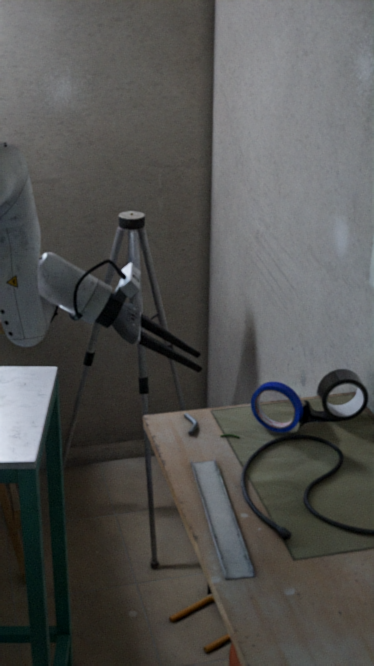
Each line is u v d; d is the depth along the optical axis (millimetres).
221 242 2794
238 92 2494
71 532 2791
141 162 2764
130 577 2605
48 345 2929
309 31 1971
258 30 2289
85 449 3113
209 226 2898
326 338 2036
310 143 2023
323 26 1896
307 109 2022
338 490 1580
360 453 1689
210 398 3101
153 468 3115
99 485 3020
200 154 2798
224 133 2658
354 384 1765
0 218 1531
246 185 2500
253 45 2337
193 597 2531
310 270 2093
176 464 1651
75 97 2642
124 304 1684
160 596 2534
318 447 1706
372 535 1467
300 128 2073
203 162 2810
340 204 1894
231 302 2747
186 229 2884
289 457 1674
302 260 2137
